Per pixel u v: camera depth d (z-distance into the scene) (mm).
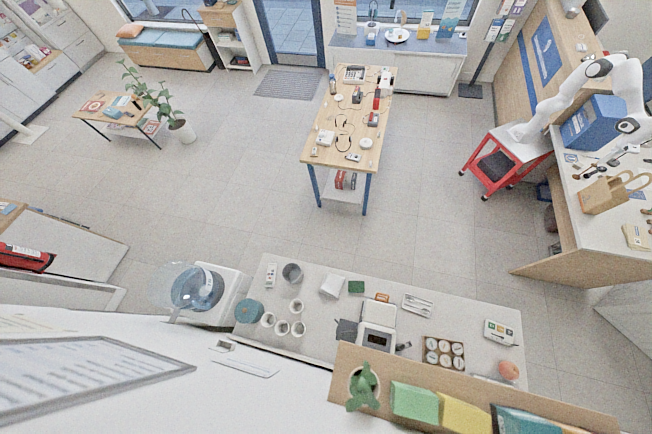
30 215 1712
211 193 2741
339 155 1785
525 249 2197
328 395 662
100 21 3949
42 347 505
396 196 2557
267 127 3200
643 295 1672
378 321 964
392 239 2329
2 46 3400
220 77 3825
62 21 3761
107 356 550
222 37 3468
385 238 2339
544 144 1936
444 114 3093
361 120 1946
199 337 1043
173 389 482
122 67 4167
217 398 494
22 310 744
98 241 2181
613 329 1857
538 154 1893
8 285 1490
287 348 1151
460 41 2805
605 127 1576
